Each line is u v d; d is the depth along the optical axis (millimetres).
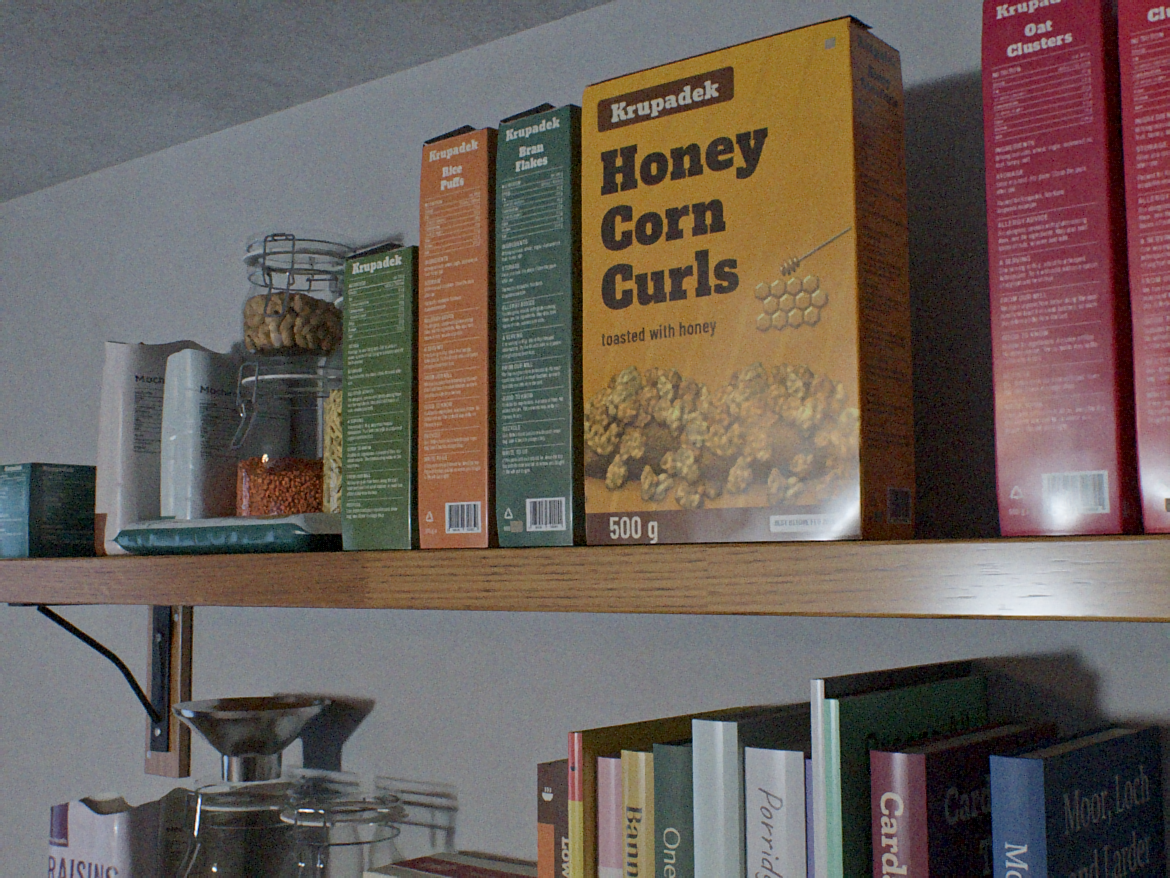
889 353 776
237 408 1209
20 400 1662
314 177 1346
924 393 932
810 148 775
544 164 899
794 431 769
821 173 769
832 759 739
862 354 751
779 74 790
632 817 826
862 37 778
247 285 1401
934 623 917
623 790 834
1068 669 860
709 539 798
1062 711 860
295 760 1308
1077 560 656
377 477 978
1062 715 860
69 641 1562
